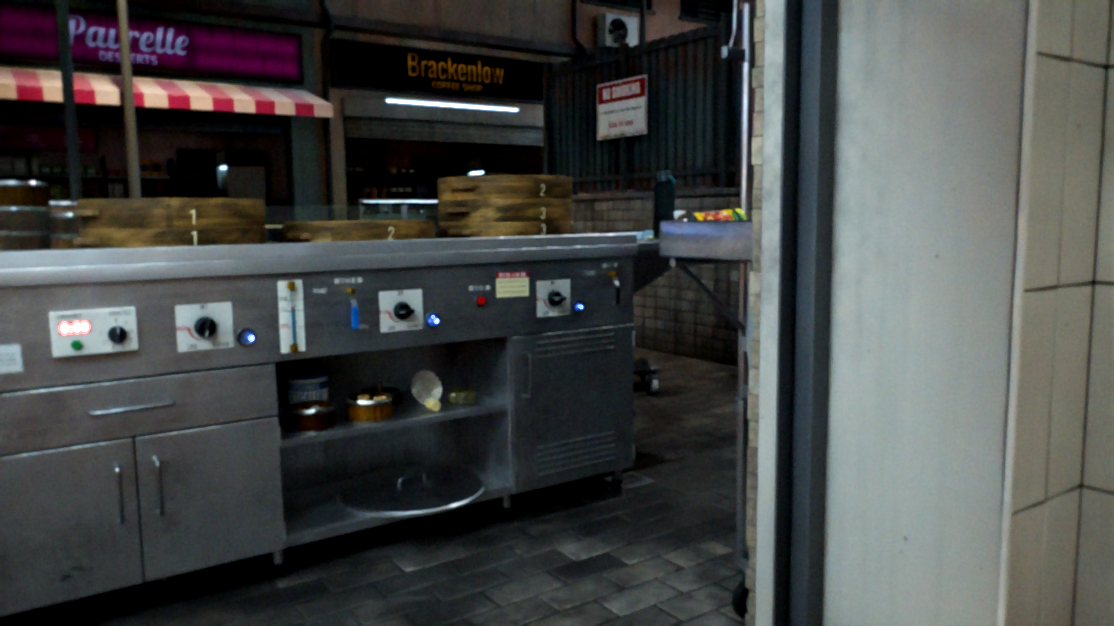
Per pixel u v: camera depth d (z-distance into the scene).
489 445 2.657
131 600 2.074
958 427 0.961
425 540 2.436
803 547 1.156
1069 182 0.938
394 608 2.016
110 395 1.890
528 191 2.568
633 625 1.918
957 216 0.943
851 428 1.081
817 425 1.099
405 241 2.271
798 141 1.111
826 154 1.061
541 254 2.531
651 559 2.280
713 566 2.230
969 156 0.926
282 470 2.521
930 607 1.007
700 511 2.644
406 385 2.734
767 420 1.197
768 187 1.164
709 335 5.294
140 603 2.063
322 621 1.958
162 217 1.986
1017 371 0.898
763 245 1.179
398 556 2.328
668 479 2.967
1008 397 0.907
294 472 2.543
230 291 2.030
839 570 1.113
